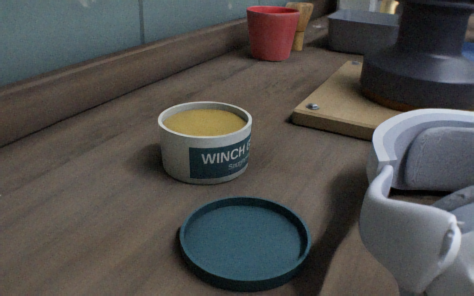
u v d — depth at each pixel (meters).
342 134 0.471
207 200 0.340
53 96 0.458
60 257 0.268
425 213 0.169
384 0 1.049
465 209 0.173
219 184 0.363
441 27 0.468
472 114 0.346
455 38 0.474
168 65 0.652
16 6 0.416
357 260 0.277
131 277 0.255
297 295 0.247
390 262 0.181
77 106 0.496
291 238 0.293
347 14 1.023
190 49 0.700
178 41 0.661
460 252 0.154
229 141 0.347
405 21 0.499
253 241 0.289
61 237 0.287
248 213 0.320
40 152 0.406
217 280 0.248
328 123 0.472
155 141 0.439
